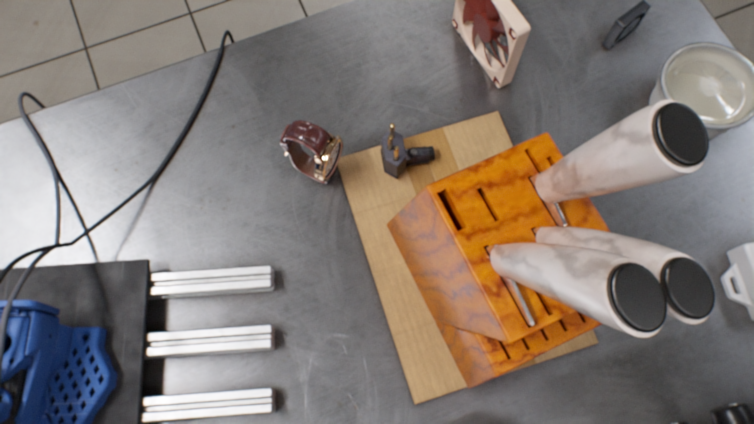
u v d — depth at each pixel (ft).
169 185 1.916
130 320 1.689
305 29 2.107
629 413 1.683
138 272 1.734
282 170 1.931
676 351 1.738
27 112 5.339
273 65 2.059
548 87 2.025
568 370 1.722
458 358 1.632
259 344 1.684
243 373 1.724
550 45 2.079
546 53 2.069
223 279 1.758
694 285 0.729
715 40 2.081
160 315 1.780
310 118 1.992
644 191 1.900
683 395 1.698
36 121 1.993
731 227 1.860
